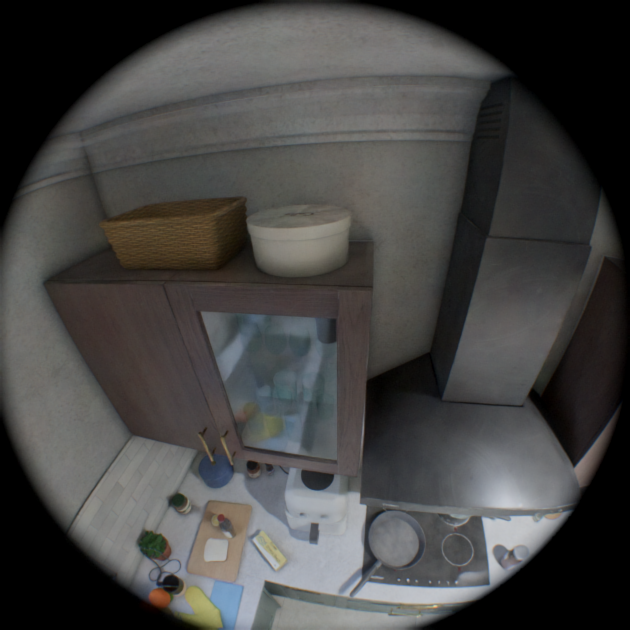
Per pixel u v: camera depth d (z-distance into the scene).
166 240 0.671
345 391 0.741
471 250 0.648
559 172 0.463
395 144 0.695
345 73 0.508
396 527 1.260
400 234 0.821
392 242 0.838
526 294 0.606
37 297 0.746
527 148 0.458
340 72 0.499
